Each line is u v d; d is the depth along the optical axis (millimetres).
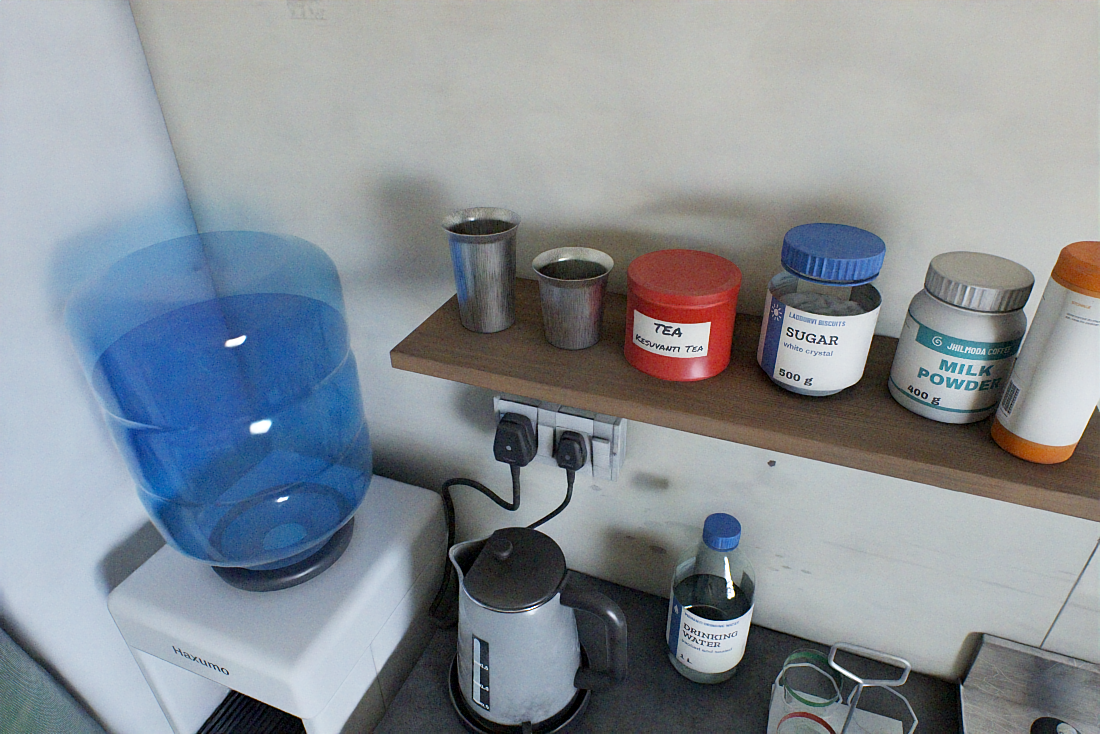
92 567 952
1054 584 782
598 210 759
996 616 832
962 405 571
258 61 824
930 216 641
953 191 624
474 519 1101
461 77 741
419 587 1011
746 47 627
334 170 863
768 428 585
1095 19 530
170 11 835
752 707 880
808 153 652
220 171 932
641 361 655
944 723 859
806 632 959
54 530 891
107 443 937
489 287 694
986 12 552
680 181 710
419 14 723
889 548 840
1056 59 551
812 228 599
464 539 1136
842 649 950
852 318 566
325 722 845
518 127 746
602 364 672
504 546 785
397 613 963
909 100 601
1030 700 858
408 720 873
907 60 587
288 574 875
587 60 684
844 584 893
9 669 764
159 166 932
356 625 869
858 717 864
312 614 849
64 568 914
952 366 557
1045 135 578
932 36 573
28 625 883
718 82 650
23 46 754
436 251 867
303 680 793
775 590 941
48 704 820
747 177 684
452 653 951
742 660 935
